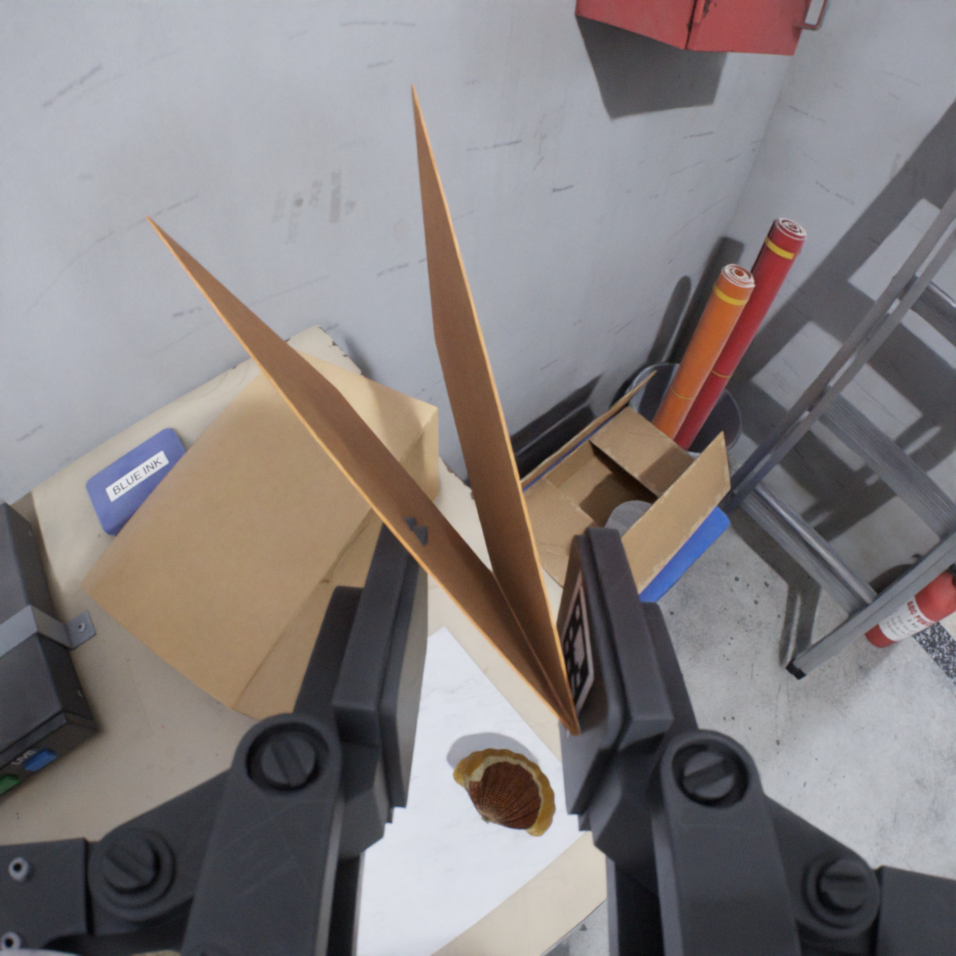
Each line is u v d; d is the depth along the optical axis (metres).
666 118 0.642
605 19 0.407
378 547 0.080
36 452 0.399
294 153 0.384
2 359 0.324
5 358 0.325
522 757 0.301
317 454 0.318
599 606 0.072
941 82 0.515
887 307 0.674
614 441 0.898
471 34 0.390
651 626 0.078
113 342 0.392
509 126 0.502
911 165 0.645
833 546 1.235
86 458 0.430
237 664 0.248
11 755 0.249
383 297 0.578
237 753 0.051
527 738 0.327
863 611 0.853
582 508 0.940
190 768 0.302
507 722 0.333
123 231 0.334
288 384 0.081
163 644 0.248
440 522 0.167
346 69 0.353
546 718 0.337
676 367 1.247
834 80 0.663
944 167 0.598
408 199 0.498
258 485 0.304
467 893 0.272
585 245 0.755
